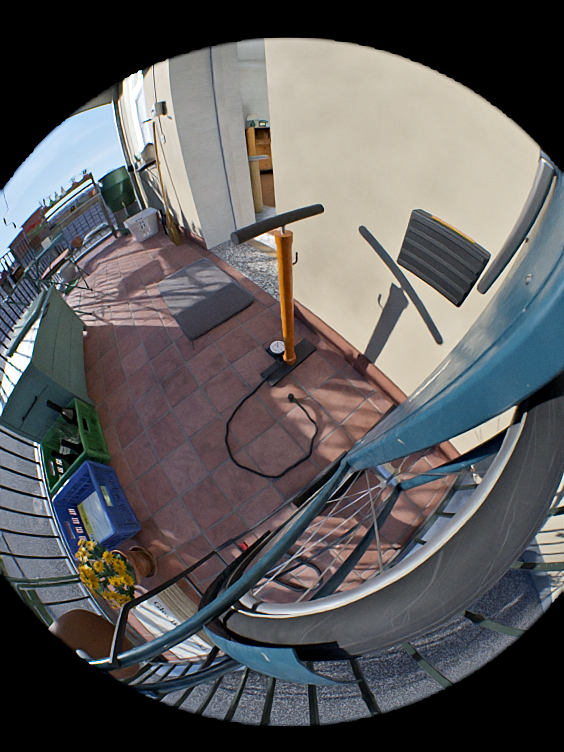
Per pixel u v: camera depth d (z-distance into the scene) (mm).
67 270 1453
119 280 1315
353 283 582
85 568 234
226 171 901
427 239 154
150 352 932
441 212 245
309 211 374
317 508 227
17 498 415
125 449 716
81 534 462
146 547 536
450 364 143
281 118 260
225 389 829
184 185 903
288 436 741
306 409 783
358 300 613
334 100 150
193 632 72
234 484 669
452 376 107
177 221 1475
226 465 699
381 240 408
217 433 751
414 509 594
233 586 126
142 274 1295
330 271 624
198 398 815
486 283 126
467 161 117
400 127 145
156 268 1307
